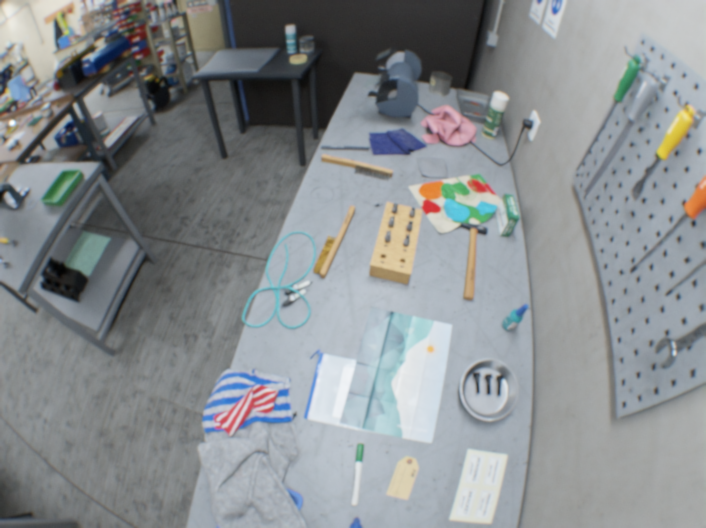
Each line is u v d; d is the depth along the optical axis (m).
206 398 1.518
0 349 1.475
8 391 1.322
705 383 0.210
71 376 1.482
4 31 3.284
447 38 1.739
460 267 0.898
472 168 1.131
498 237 0.961
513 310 0.757
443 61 1.894
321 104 2.409
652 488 0.236
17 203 1.117
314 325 0.800
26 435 1.197
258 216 2.157
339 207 1.004
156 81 2.843
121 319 1.720
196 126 2.785
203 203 2.224
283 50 1.972
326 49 1.988
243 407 0.647
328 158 1.097
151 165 2.487
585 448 0.438
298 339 0.780
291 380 0.725
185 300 1.812
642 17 0.306
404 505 0.576
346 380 0.729
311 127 2.719
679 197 0.299
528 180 0.994
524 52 1.021
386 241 0.867
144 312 1.755
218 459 0.583
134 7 2.420
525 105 1.039
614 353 0.427
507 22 1.215
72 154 1.992
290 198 2.247
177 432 1.404
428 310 0.827
